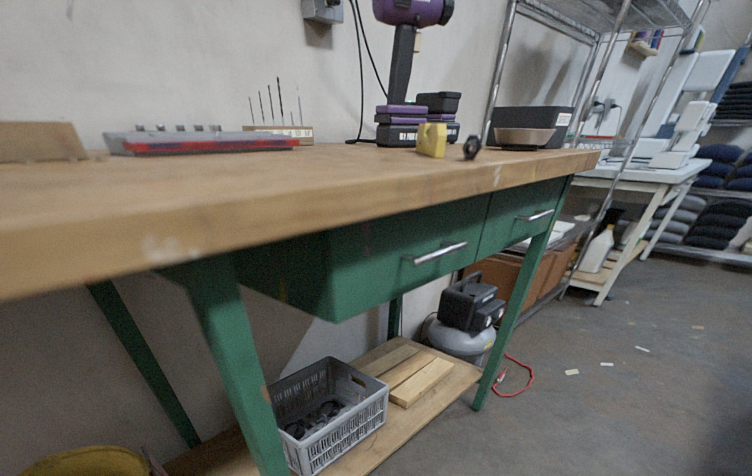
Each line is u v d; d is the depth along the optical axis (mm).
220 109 719
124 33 569
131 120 629
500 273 1712
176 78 645
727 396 1620
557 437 1392
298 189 300
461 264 670
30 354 696
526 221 718
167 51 617
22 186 279
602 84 2016
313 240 420
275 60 747
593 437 1395
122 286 754
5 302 630
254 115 771
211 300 329
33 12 496
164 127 634
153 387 848
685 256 3374
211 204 254
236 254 555
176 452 1099
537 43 1378
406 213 472
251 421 458
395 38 669
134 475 730
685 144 2035
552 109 761
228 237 276
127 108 617
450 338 1588
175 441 1074
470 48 1134
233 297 345
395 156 581
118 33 565
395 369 1316
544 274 1906
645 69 2403
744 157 2820
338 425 898
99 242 218
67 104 564
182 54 634
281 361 1237
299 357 1297
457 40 1079
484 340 1583
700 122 1955
